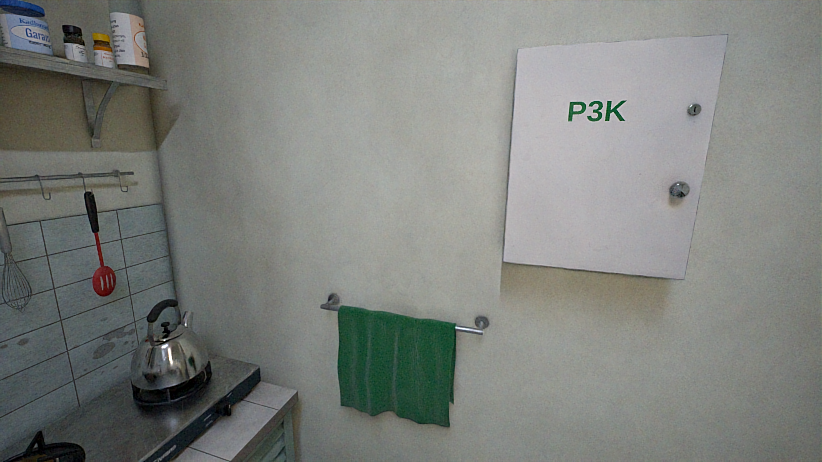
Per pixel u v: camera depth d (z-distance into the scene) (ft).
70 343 3.482
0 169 2.932
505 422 3.481
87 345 3.626
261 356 4.321
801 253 2.501
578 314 3.064
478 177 3.098
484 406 3.518
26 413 3.190
